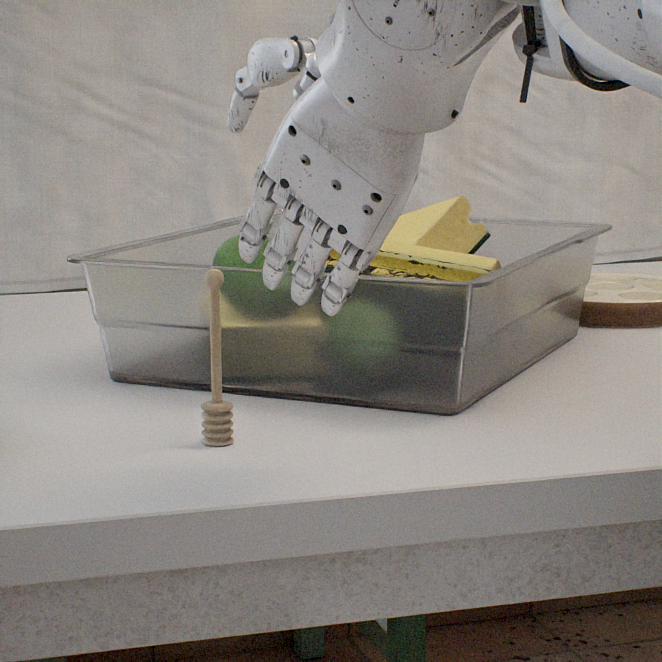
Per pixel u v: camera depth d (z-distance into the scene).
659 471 0.890
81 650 0.821
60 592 0.812
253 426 0.989
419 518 0.852
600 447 0.932
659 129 1.709
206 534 0.819
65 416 1.018
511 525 0.869
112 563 0.807
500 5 0.668
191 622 0.836
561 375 1.132
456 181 1.638
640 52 0.575
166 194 1.561
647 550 0.909
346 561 0.856
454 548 0.873
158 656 2.387
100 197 1.538
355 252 0.811
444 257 1.085
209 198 1.560
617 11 0.572
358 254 0.813
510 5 0.682
